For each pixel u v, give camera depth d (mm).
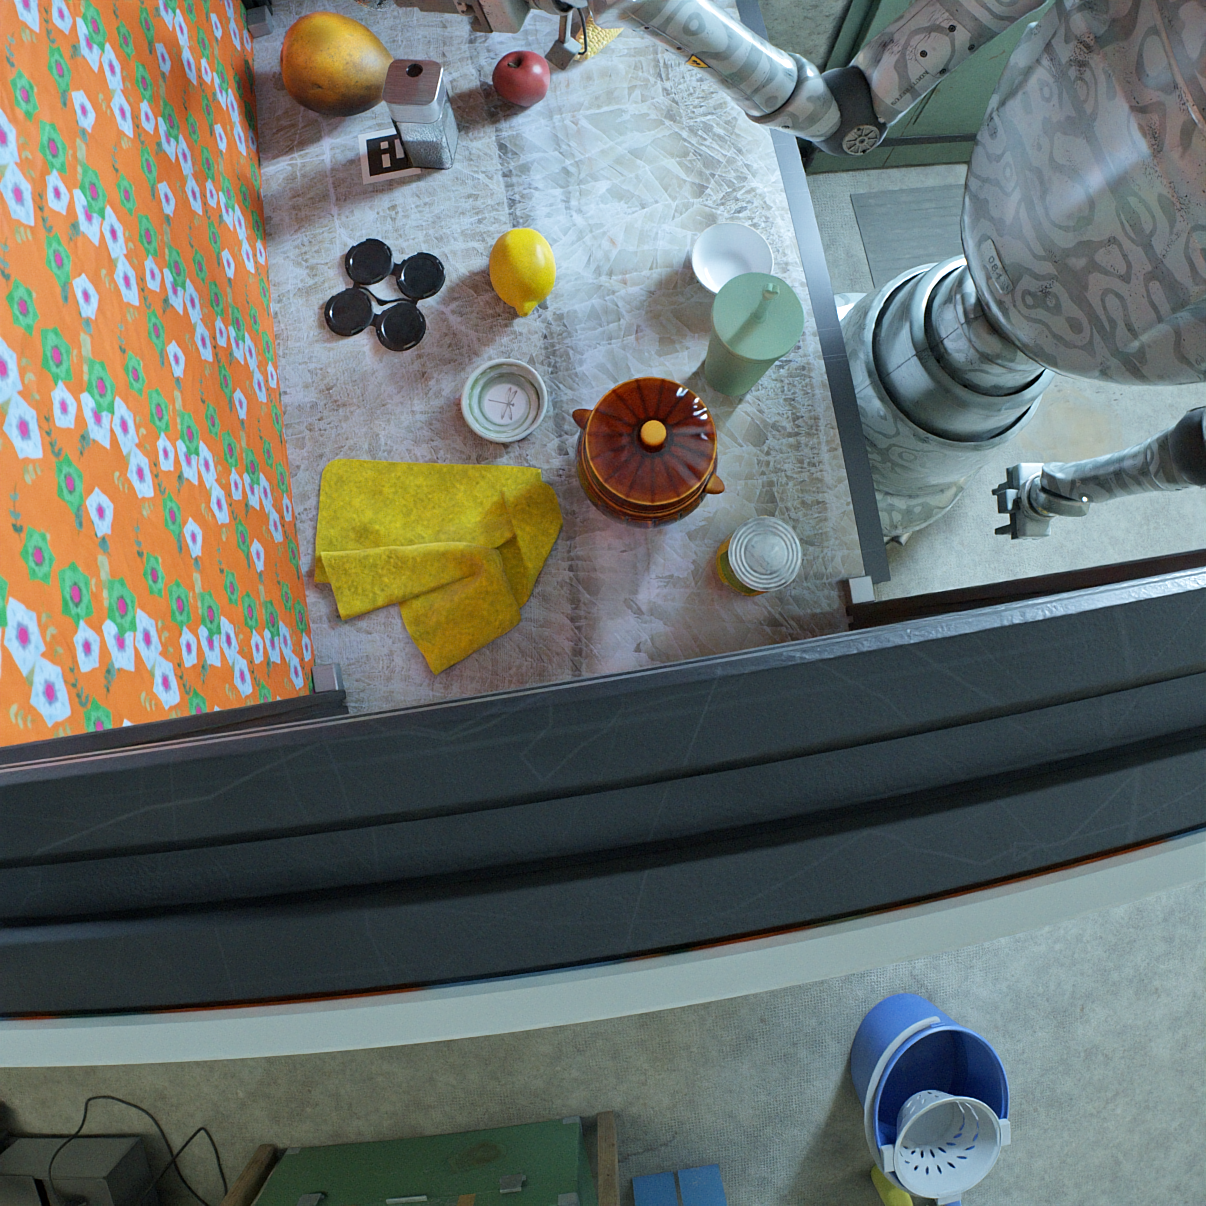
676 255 1050
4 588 456
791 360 1045
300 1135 1846
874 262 1909
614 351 1046
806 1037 1851
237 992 95
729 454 1041
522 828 102
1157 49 598
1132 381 826
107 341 615
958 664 96
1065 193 763
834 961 95
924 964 1856
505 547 1035
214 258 863
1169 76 595
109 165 634
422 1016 94
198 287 811
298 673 964
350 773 95
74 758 115
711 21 718
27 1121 1846
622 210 1052
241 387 907
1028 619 96
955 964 1856
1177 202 632
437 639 1023
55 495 523
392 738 96
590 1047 1853
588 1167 1809
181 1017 95
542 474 1040
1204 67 559
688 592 1035
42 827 95
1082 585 504
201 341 807
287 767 96
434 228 1052
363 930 95
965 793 96
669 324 1047
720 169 1054
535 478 1030
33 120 519
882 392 1362
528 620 1034
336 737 96
